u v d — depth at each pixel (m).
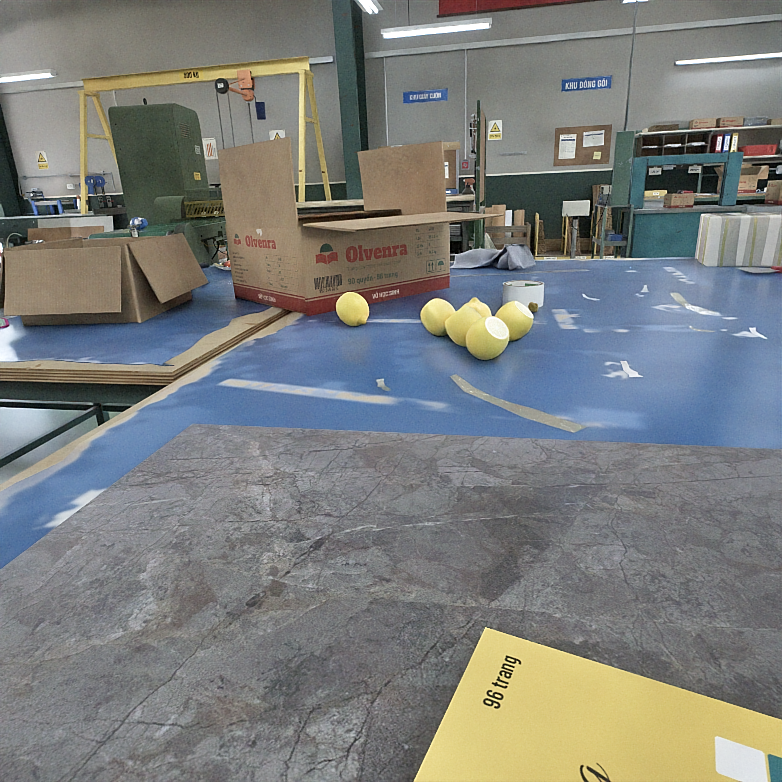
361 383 0.788
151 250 1.273
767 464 0.512
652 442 0.572
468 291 1.438
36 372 0.938
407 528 0.441
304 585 0.382
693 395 0.690
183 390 0.792
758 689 0.289
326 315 1.233
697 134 7.132
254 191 1.272
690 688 0.292
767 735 0.211
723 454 0.535
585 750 0.209
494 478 0.510
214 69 7.133
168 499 0.500
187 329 1.162
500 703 0.230
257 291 1.387
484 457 0.551
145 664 0.323
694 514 0.442
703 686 0.292
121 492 0.515
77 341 1.104
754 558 0.388
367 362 0.883
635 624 0.335
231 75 7.117
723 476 0.496
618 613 0.345
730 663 0.305
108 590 0.386
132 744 0.275
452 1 7.210
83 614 0.364
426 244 1.414
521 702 0.230
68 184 9.104
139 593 0.382
